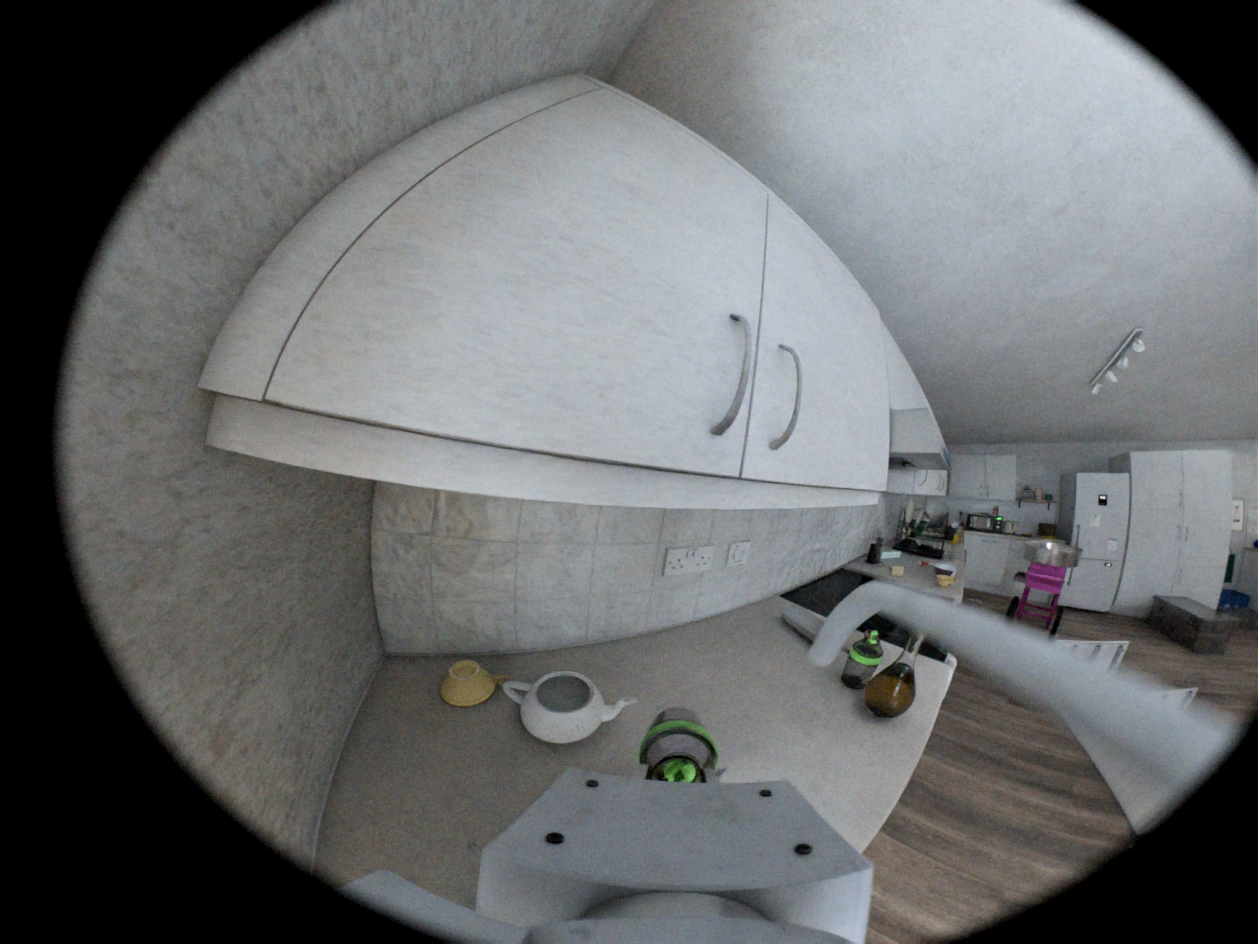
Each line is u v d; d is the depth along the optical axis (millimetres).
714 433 248
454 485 140
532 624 374
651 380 216
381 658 185
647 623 521
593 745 183
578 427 179
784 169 416
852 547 1242
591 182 168
